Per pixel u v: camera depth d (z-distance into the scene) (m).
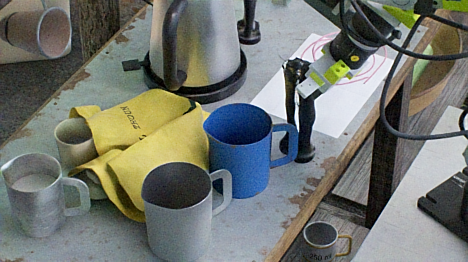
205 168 1.822
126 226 1.791
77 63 3.392
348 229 2.473
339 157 1.906
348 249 2.382
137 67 2.019
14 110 3.236
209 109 1.996
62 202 1.767
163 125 1.842
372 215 2.454
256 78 2.058
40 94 3.287
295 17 2.194
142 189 1.689
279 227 1.787
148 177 1.716
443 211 1.795
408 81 2.221
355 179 2.587
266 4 2.226
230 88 2.008
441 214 1.791
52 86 3.314
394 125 2.273
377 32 1.562
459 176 1.853
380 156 2.341
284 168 1.885
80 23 2.310
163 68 1.906
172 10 1.861
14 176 1.776
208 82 1.990
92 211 1.816
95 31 2.294
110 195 1.780
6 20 1.771
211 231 1.782
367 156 2.643
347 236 2.355
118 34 2.161
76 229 1.787
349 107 1.996
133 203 1.823
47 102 2.016
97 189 1.834
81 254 1.748
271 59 2.098
